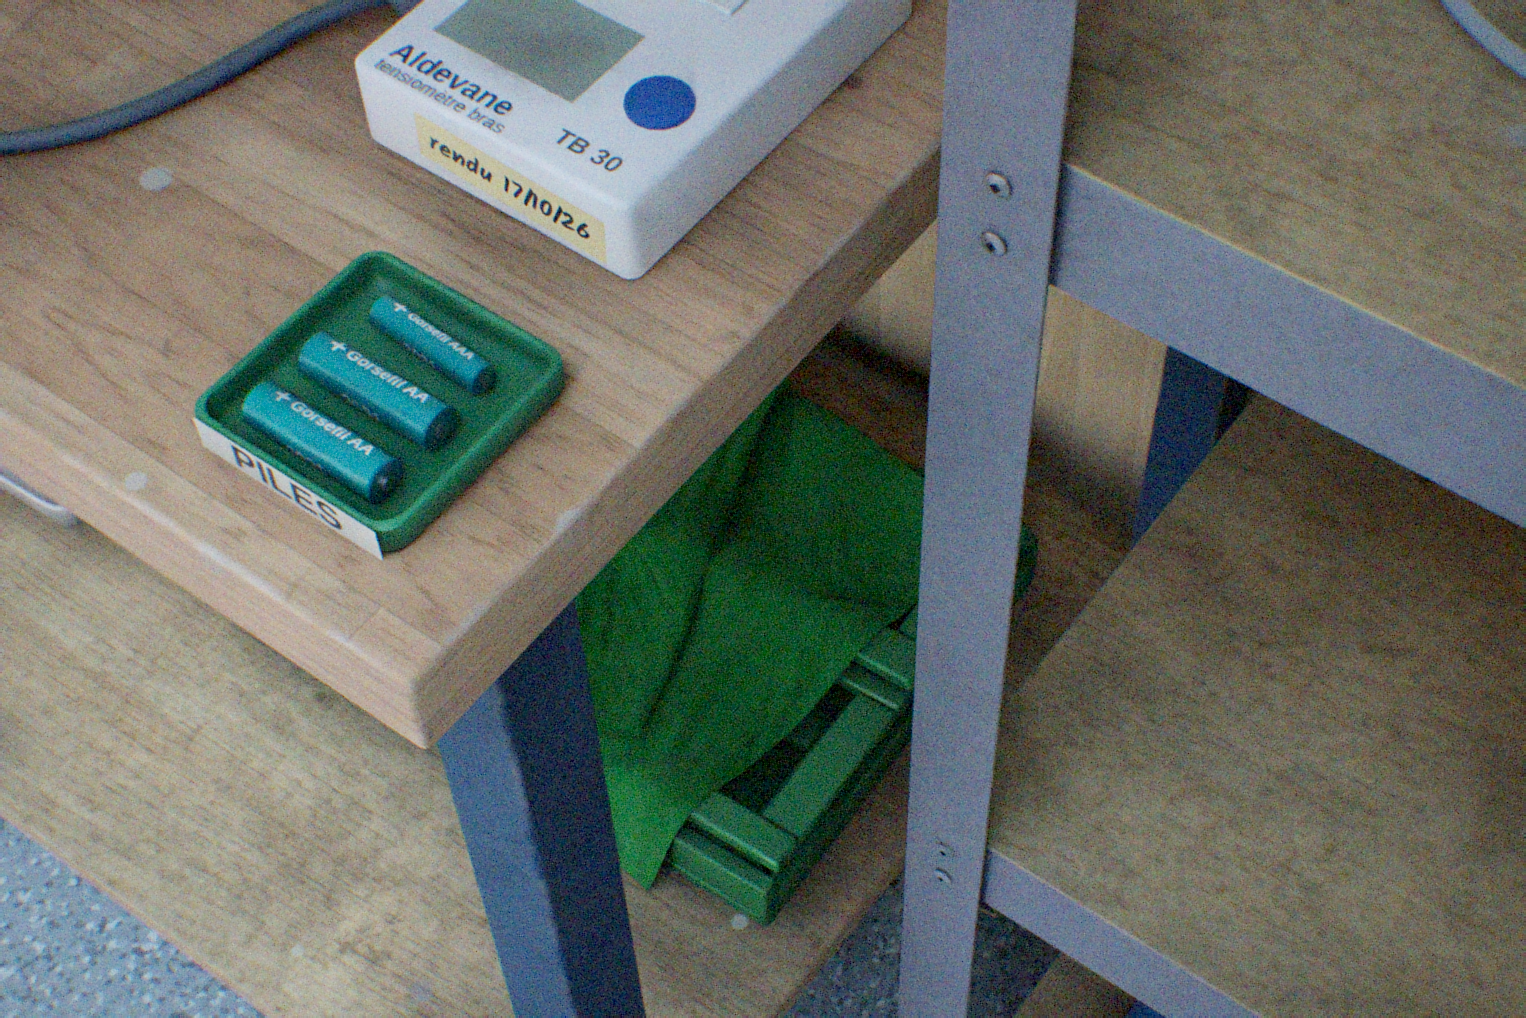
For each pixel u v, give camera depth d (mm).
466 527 647
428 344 669
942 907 1014
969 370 715
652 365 680
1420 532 1042
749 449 1440
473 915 1350
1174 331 648
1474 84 641
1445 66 646
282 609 638
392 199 722
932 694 880
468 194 722
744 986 1320
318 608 633
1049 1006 1373
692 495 1422
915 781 942
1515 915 931
